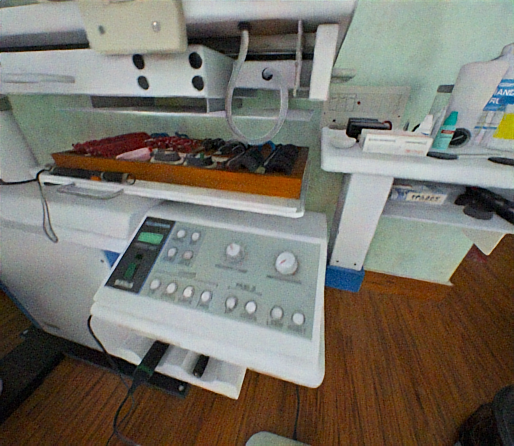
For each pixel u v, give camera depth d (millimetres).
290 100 679
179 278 301
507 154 346
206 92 259
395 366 689
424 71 563
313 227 340
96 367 672
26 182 475
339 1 182
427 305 897
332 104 633
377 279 922
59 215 390
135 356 353
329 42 220
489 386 642
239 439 536
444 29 515
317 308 262
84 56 274
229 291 284
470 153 331
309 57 359
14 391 582
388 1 516
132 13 212
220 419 569
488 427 371
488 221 333
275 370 241
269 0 193
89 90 297
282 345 244
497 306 897
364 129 377
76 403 592
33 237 428
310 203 841
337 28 213
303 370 234
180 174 329
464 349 739
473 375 668
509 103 347
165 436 538
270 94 686
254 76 279
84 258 417
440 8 500
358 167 306
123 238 358
